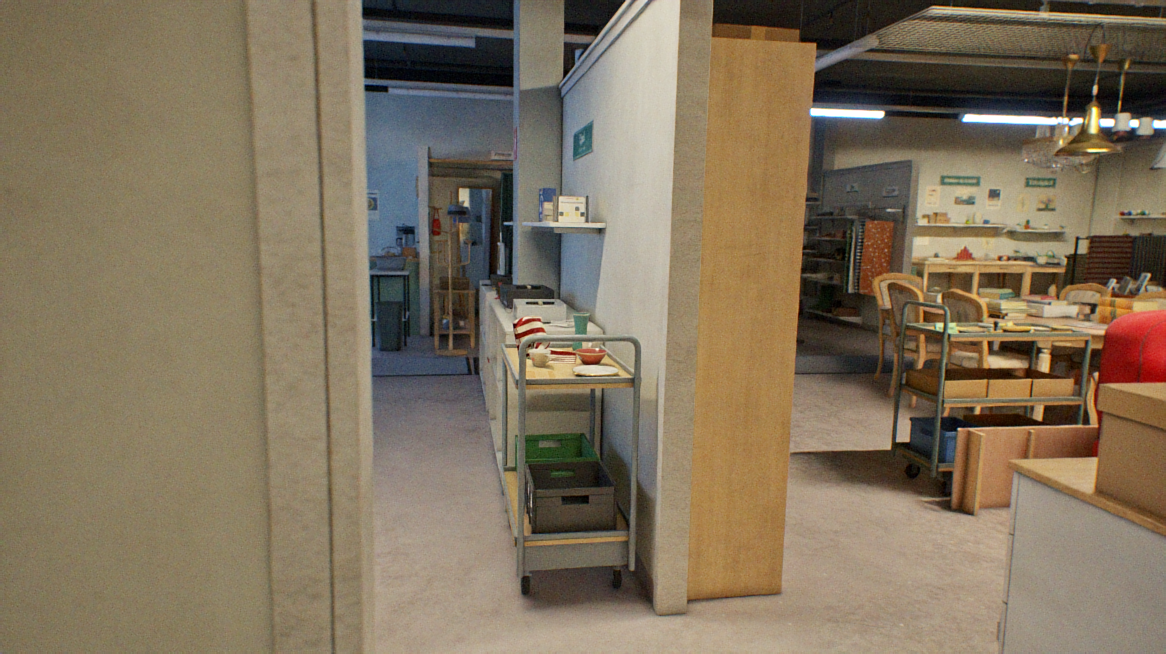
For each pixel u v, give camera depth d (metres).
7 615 0.743
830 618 2.600
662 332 2.505
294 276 0.731
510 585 2.777
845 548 3.167
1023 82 11.025
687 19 2.307
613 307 3.254
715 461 2.640
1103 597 1.392
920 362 5.662
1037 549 1.539
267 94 0.703
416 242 10.558
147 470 0.745
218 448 0.753
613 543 2.698
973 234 12.069
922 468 4.258
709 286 2.541
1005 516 3.578
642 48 2.749
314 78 0.708
